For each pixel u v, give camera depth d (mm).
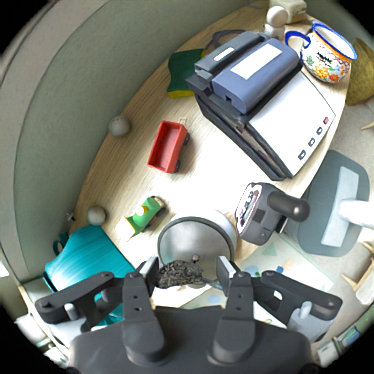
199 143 212
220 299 781
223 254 125
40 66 60
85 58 119
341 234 354
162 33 179
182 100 220
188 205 215
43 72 71
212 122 201
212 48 207
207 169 208
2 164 69
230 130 169
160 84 233
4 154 69
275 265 699
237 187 197
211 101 136
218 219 149
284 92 113
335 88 140
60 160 205
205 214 150
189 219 139
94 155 286
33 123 110
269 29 141
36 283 186
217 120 172
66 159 218
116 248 249
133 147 243
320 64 109
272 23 120
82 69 131
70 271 151
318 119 111
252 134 133
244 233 102
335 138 600
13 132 74
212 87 123
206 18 195
